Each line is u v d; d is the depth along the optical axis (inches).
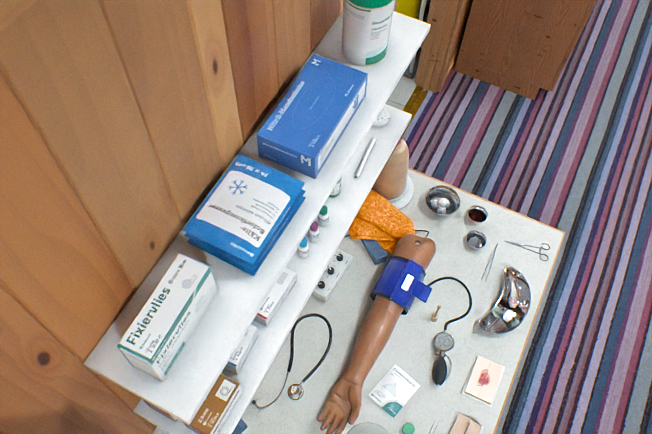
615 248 114.41
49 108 26.87
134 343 35.59
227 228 41.08
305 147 44.87
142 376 38.52
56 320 34.16
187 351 39.43
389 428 68.40
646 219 117.91
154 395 37.93
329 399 68.08
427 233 81.55
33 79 25.33
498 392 70.81
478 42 127.83
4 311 29.71
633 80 136.88
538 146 126.44
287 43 47.93
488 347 73.59
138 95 32.56
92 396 42.01
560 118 130.52
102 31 27.96
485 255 80.06
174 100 36.08
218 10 36.47
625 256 113.58
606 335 105.45
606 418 98.16
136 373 38.60
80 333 37.12
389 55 53.66
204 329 40.22
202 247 42.91
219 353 39.42
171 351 37.67
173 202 41.49
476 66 133.08
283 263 42.88
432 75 129.81
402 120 66.13
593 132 128.77
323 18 52.85
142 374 38.58
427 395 70.41
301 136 45.39
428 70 128.57
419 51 138.70
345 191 61.18
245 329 40.60
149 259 41.45
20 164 26.64
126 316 40.54
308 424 68.39
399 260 74.02
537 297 77.15
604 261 112.92
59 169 29.15
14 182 26.75
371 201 80.72
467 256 79.91
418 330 74.46
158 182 38.30
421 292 72.54
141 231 38.87
